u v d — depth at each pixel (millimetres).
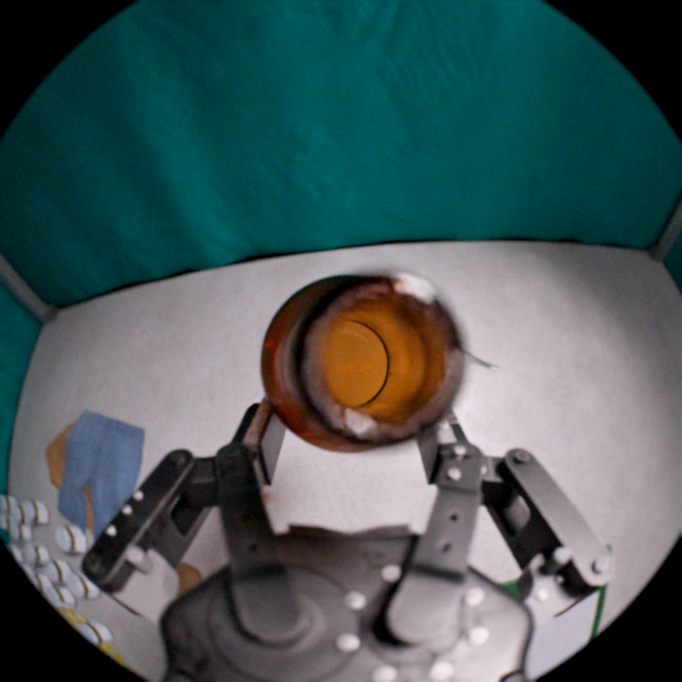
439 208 480
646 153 273
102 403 416
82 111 219
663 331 379
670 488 217
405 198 466
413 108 323
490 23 178
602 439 310
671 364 337
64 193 329
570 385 365
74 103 198
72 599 191
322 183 428
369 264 519
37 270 452
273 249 549
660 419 292
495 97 284
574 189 409
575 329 413
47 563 195
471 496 63
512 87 264
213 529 310
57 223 376
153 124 287
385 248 538
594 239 509
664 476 235
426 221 507
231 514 60
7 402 388
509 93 274
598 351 385
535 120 308
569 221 490
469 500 62
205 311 498
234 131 337
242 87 277
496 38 198
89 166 306
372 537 61
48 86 139
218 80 261
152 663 161
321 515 318
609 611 142
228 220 479
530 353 402
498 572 248
